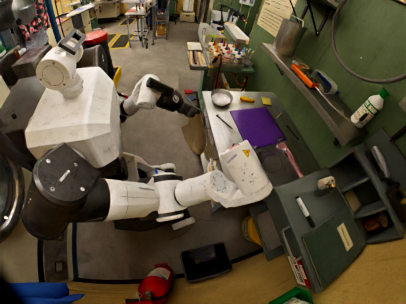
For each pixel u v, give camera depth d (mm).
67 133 185
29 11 363
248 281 533
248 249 1071
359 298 153
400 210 303
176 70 2628
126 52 2708
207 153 1308
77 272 500
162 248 922
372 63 490
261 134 860
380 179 411
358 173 562
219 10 3497
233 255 1013
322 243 372
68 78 174
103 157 262
